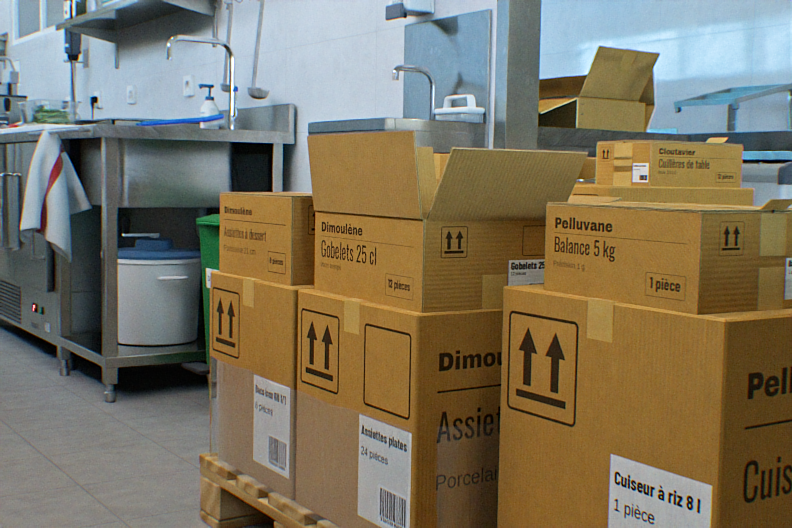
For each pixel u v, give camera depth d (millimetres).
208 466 2258
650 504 1376
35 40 6492
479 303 1692
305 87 3667
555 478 1528
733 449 1292
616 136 3126
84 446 2897
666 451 1351
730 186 2060
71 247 3928
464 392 1681
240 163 4118
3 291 4587
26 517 2298
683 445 1327
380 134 1688
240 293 2145
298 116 3715
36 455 2797
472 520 1710
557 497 1526
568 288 1516
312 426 1908
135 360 3478
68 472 2646
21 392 3582
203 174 3631
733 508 1300
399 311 1664
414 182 1623
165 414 3296
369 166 1733
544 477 1548
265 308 2051
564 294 1511
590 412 1464
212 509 2249
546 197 1717
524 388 1580
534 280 1746
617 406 1421
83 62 5638
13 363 4112
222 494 2227
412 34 3096
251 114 3946
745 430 1302
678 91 5536
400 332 1661
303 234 2008
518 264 1726
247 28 4033
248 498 2099
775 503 1345
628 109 3303
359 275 1798
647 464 1379
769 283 1368
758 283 1357
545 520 1549
